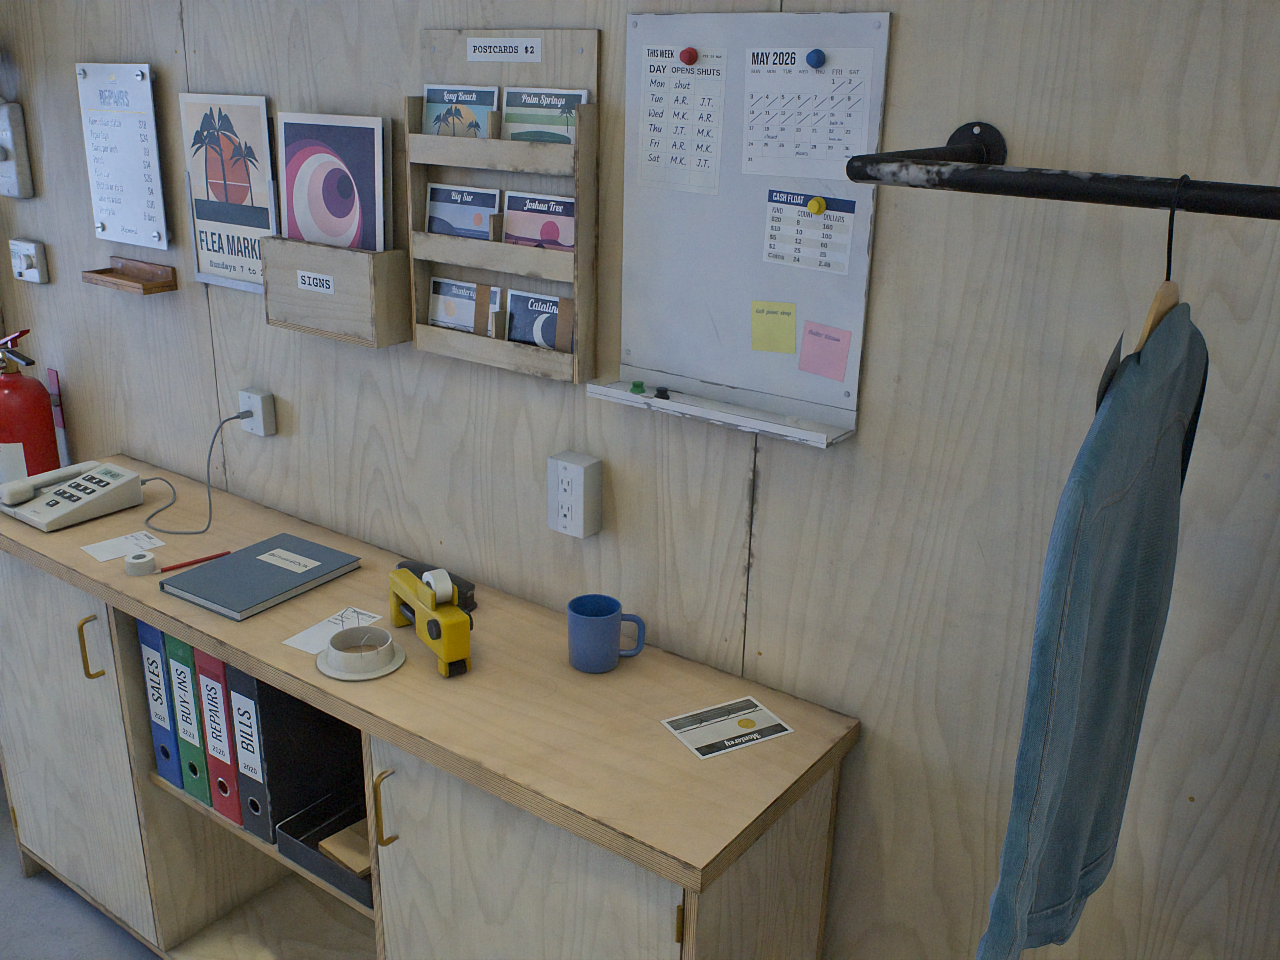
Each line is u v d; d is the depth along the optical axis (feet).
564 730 5.082
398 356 6.413
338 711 5.333
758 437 5.155
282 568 6.474
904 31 4.304
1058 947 4.921
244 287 7.016
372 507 6.891
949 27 4.203
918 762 5.099
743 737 5.053
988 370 4.454
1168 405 3.347
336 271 6.116
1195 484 4.110
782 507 5.176
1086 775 3.596
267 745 6.155
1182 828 4.462
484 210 5.681
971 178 3.280
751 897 4.774
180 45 6.846
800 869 5.154
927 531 4.785
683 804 4.590
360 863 6.130
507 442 6.086
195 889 7.448
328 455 7.013
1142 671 3.831
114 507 7.329
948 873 5.156
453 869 5.236
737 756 4.918
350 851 6.222
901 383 4.682
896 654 5.024
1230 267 3.862
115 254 7.836
